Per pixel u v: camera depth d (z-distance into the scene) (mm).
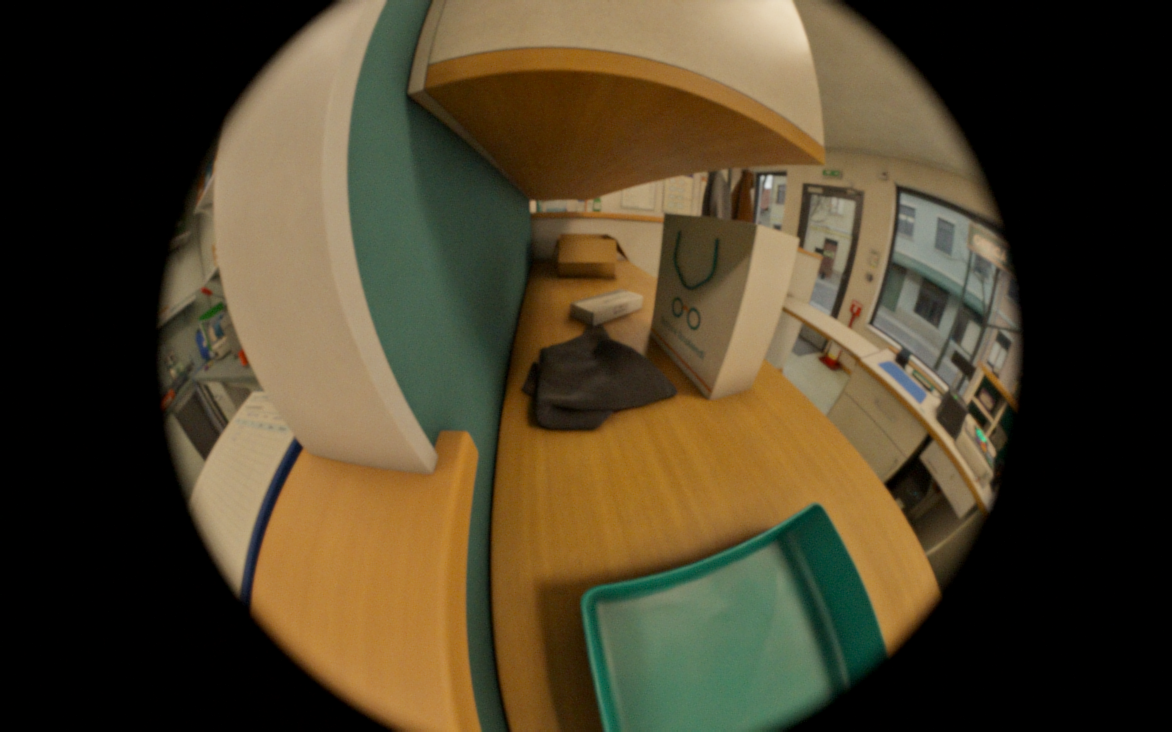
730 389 292
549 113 106
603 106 97
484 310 240
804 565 93
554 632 84
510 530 153
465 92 64
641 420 265
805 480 170
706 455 219
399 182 71
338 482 72
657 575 93
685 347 335
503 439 235
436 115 78
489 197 242
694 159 186
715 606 90
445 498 84
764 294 223
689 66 58
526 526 158
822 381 1699
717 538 142
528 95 80
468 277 187
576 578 123
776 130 77
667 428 254
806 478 172
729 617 79
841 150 1119
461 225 162
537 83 68
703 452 223
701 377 304
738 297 224
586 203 2994
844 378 1716
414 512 74
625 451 229
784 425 242
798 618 54
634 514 170
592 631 73
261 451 64
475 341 205
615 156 217
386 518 67
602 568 130
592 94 82
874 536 77
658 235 1083
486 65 50
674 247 326
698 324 300
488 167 220
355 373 60
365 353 60
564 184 453
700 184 3042
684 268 312
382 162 55
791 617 58
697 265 283
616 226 1034
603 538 152
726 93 67
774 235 187
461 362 166
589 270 781
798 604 65
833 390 1569
